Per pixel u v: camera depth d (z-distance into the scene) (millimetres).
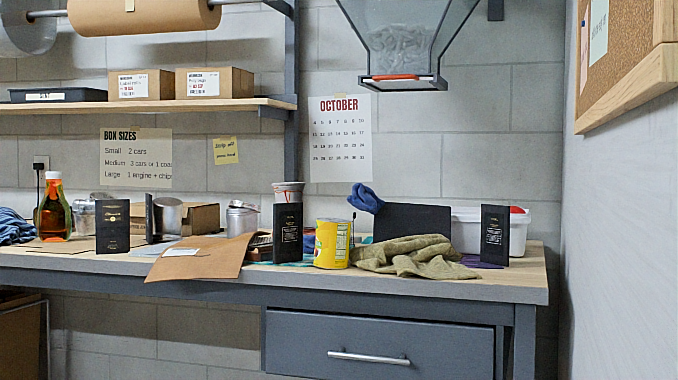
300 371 1344
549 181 1842
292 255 1401
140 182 2250
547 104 1834
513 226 1503
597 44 740
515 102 1861
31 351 2218
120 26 1930
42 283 1557
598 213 797
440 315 1268
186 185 2197
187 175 2194
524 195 1864
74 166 2333
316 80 2040
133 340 2287
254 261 1407
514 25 1853
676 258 362
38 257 1511
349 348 1310
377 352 1292
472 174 1906
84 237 1814
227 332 2173
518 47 1852
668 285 382
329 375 1325
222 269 1350
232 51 2124
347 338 1310
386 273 1296
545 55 1831
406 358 1275
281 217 1375
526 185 1861
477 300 1245
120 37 2252
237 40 2117
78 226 1854
